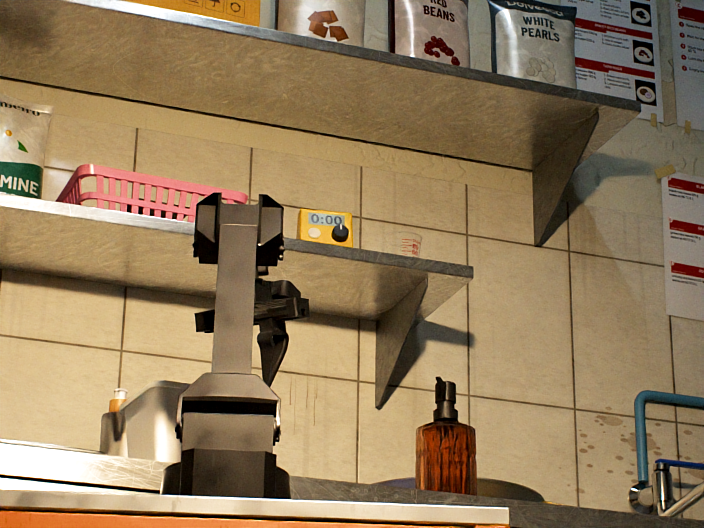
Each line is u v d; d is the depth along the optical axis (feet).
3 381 8.483
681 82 10.727
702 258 10.262
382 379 9.082
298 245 8.402
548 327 9.712
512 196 9.947
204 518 4.533
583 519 7.025
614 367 9.771
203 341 8.937
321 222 8.653
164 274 8.703
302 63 8.873
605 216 10.129
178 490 5.186
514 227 9.875
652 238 10.192
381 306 9.087
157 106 9.367
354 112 9.384
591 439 9.546
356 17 9.310
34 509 4.502
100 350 8.719
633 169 10.356
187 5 8.651
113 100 9.285
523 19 9.752
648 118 10.530
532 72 9.605
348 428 9.049
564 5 10.617
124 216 8.130
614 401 9.689
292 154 9.534
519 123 9.478
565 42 9.756
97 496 4.523
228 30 8.590
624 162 10.351
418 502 6.792
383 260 8.540
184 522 4.522
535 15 9.782
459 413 9.314
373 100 9.248
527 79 9.139
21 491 4.510
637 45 10.708
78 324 8.728
